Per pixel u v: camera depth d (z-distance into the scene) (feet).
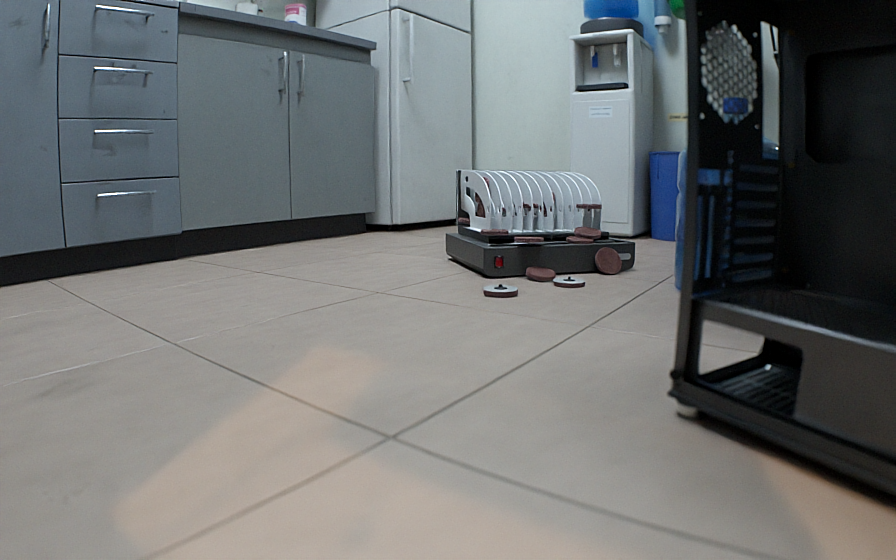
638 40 6.982
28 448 1.422
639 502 1.260
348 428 1.722
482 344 2.635
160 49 5.154
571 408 1.860
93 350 2.455
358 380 2.158
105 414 1.728
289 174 6.920
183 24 5.427
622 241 4.776
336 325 2.998
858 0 1.445
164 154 5.406
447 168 9.142
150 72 4.993
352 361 2.391
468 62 9.295
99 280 4.509
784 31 1.741
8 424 1.567
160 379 2.104
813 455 1.262
